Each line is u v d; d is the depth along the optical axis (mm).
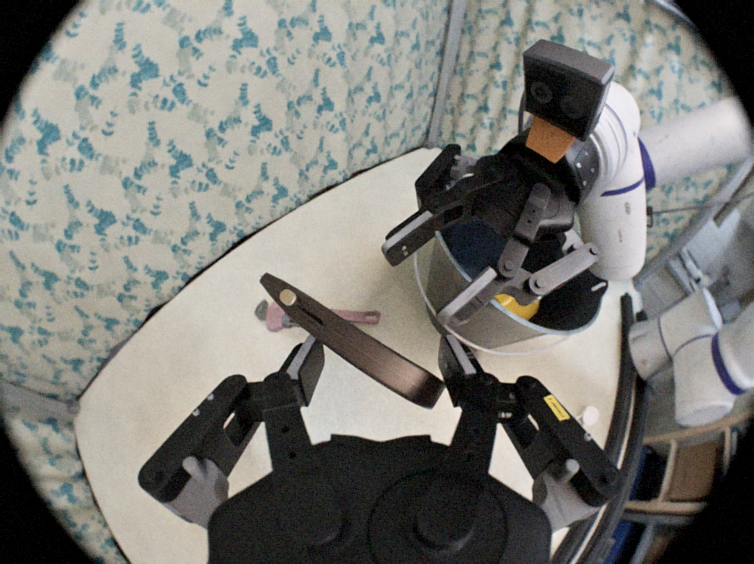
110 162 168
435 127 878
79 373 192
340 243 553
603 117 79
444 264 280
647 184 149
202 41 164
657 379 589
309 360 94
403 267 519
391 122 716
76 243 161
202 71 209
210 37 169
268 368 362
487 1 335
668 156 97
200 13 118
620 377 328
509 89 577
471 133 830
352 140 646
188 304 417
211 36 169
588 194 107
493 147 799
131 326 334
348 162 687
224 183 412
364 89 532
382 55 458
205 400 56
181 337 368
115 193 203
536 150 95
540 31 322
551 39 320
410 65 552
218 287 453
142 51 95
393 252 125
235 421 67
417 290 484
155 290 369
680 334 181
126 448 179
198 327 388
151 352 330
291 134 458
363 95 548
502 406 66
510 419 65
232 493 208
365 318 421
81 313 198
